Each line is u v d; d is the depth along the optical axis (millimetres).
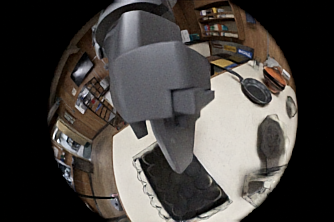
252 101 239
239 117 237
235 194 89
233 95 301
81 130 1451
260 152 126
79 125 1314
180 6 474
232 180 129
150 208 131
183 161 52
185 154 52
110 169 1033
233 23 266
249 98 254
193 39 975
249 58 499
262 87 222
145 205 141
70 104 794
